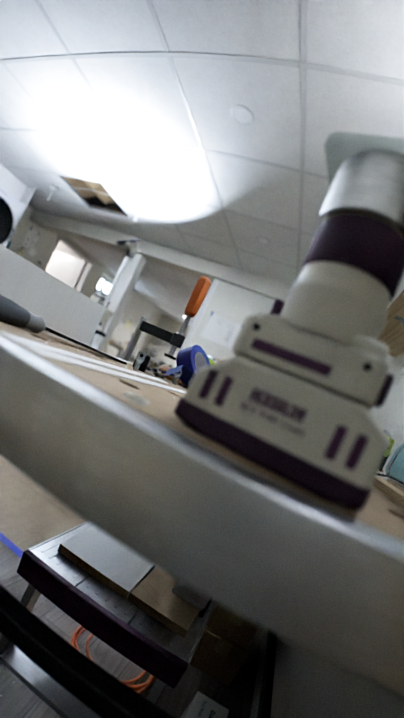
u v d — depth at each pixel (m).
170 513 0.152
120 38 1.176
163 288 5.984
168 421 0.205
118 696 0.216
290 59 1.012
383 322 0.201
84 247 5.436
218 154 1.751
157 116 1.622
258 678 0.960
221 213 2.426
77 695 0.217
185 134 1.690
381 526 0.164
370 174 0.193
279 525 0.139
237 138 1.562
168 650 0.445
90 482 0.166
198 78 1.265
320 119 1.225
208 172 1.971
